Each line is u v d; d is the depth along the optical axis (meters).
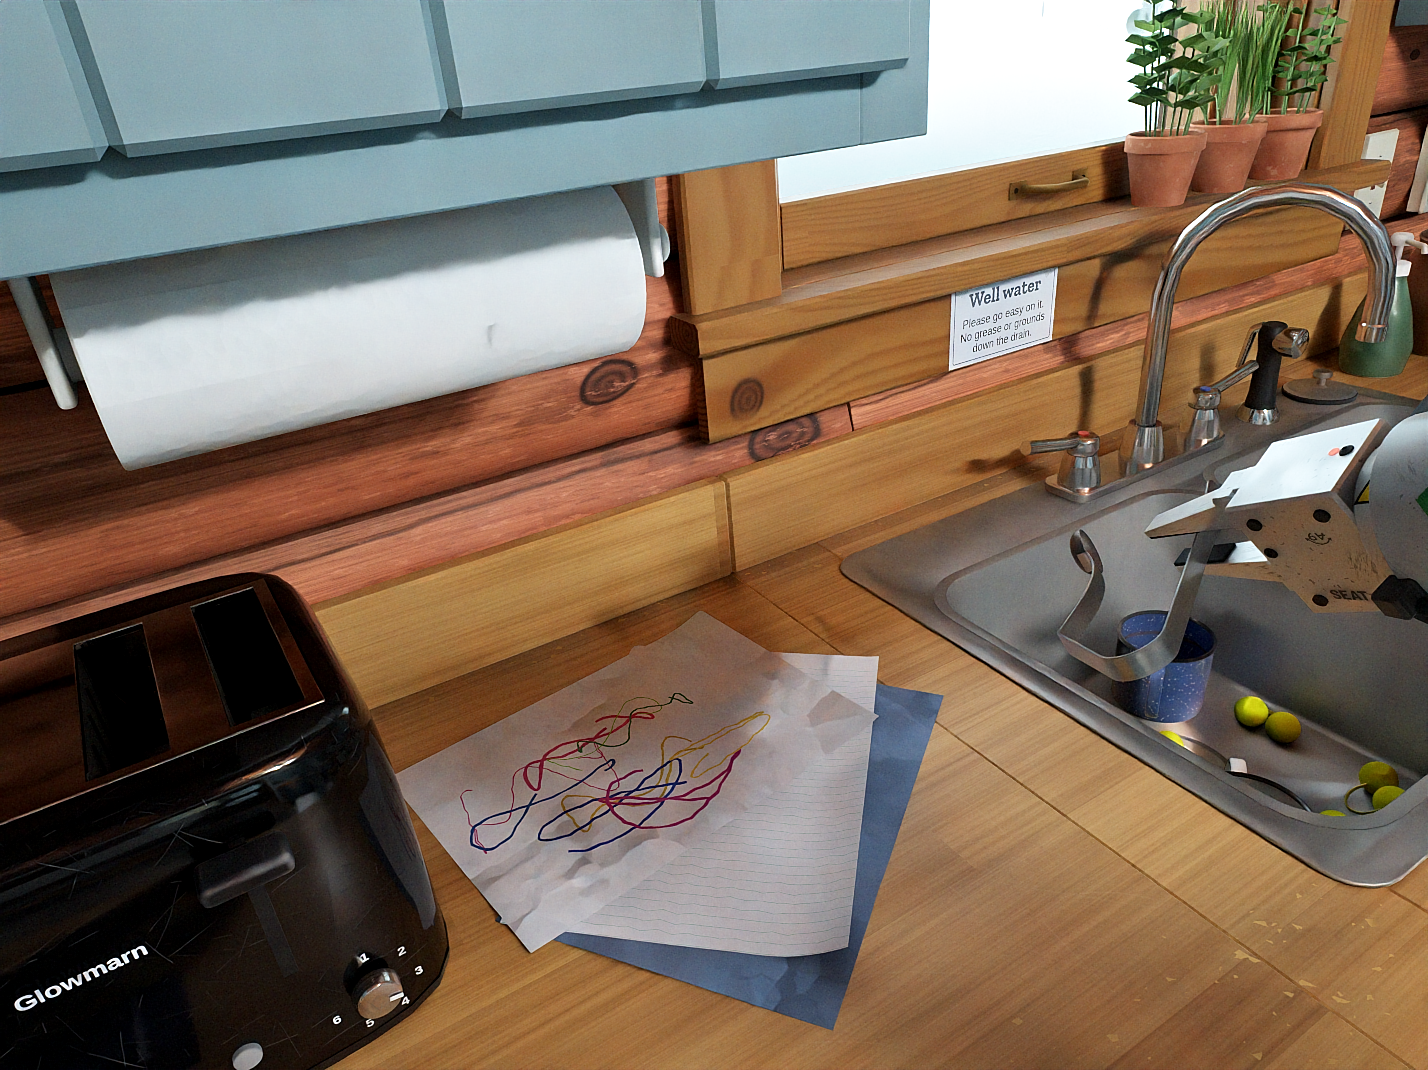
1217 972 0.509
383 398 0.506
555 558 0.813
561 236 0.516
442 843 0.637
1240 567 0.460
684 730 0.719
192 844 0.413
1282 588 0.938
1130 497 0.997
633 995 0.525
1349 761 0.898
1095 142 1.102
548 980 0.537
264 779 0.427
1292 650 0.945
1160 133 1.079
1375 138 1.261
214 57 0.314
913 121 0.493
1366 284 1.342
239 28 0.315
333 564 0.750
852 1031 0.496
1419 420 0.353
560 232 0.516
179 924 0.420
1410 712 0.863
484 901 0.591
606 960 0.546
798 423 0.946
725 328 0.786
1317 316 1.306
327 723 0.451
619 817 0.643
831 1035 0.495
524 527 0.821
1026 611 0.946
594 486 0.849
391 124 0.351
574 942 0.556
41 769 0.433
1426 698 0.849
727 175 0.770
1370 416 1.168
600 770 0.687
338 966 0.474
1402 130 1.320
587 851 0.619
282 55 0.323
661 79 0.395
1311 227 1.228
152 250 0.342
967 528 0.964
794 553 0.953
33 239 0.323
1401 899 0.541
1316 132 1.180
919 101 0.490
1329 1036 0.474
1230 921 0.537
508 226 0.507
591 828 0.636
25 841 0.394
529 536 0.808
